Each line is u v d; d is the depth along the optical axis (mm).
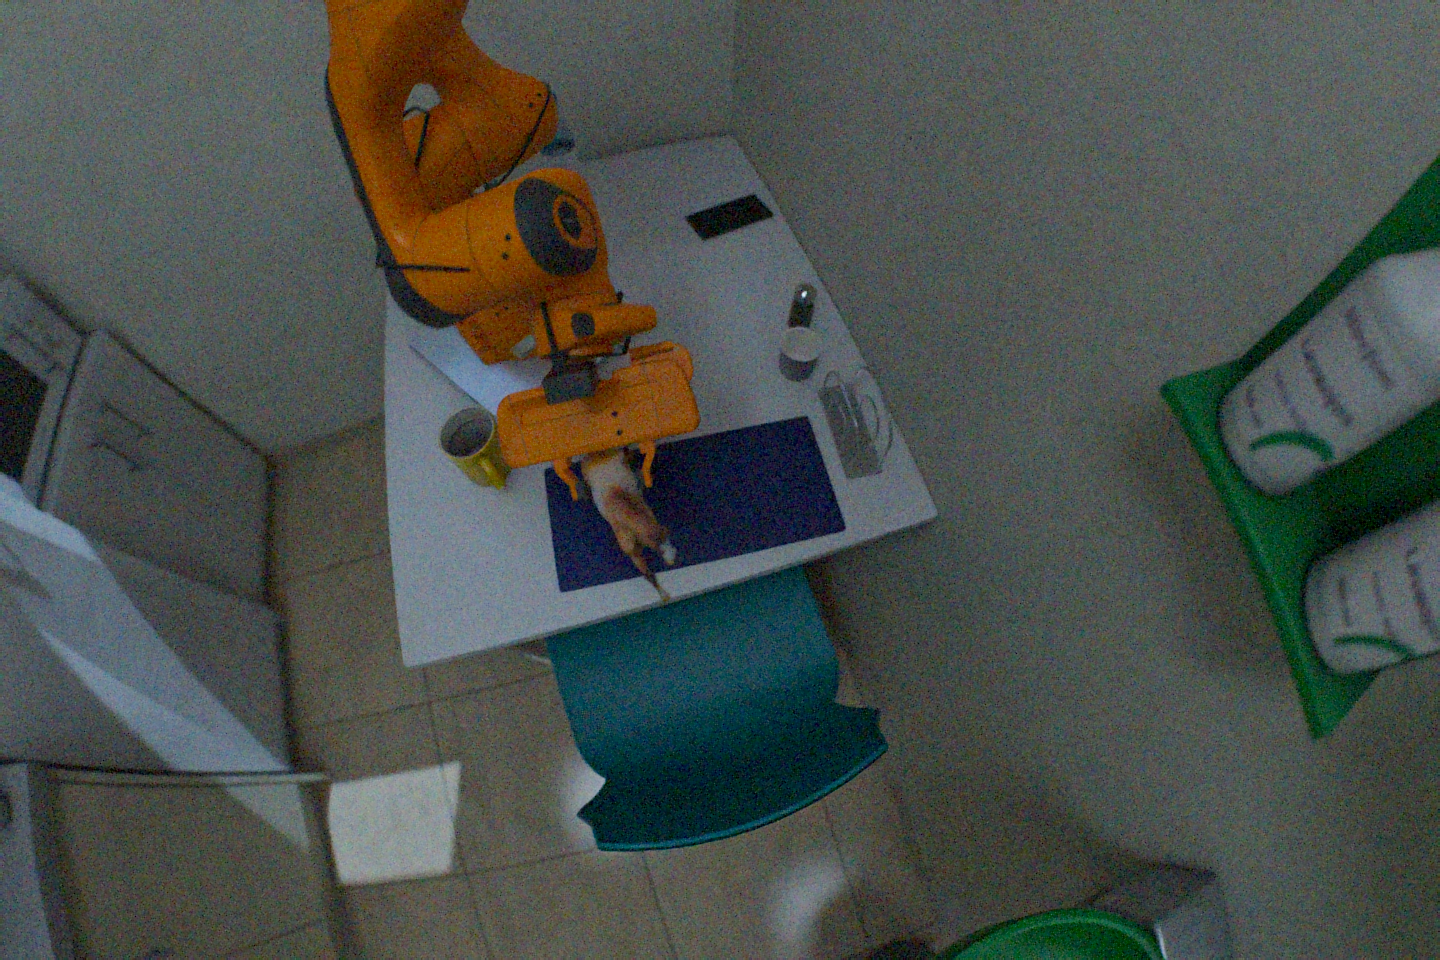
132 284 843
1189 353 308
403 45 295
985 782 764
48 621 590
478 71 470
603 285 505
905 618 955
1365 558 163
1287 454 197
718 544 723
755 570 711
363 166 362
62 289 739
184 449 1131
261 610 1264
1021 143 393
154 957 464
